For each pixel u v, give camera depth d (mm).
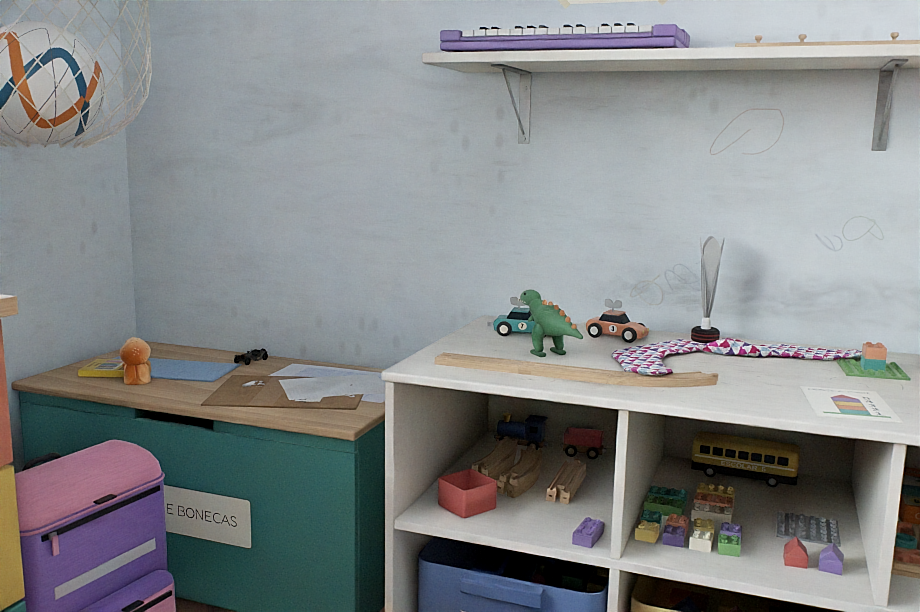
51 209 1927
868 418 1194
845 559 1335
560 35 1496
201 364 1948
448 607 1491
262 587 1673
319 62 1910
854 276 1609
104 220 2081
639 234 1733
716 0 1609
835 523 1442
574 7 1700
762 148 1626
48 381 1802
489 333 1680
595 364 1461
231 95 2001
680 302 1728
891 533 1179
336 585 1611
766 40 1591
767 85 1604
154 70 2062
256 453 1623
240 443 1631
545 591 1422
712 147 1656
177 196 2102
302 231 1998
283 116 1964
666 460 1737
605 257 1764
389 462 1424
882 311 1603
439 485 1494
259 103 1979
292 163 1977
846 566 1313
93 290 2066
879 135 1539
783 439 1679
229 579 1698
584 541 1358
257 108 1983
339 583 1608
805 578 1274
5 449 1196
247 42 1963
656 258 1729
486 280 1862
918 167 1542
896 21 1514
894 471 1164
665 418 1753
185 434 1673
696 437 1661
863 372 1413
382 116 1880
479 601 1468
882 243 1583
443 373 1388
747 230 1660
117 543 1447
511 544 1377
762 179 1635
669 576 1295
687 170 1679
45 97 1501
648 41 1448
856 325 1622
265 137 1989
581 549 1352
